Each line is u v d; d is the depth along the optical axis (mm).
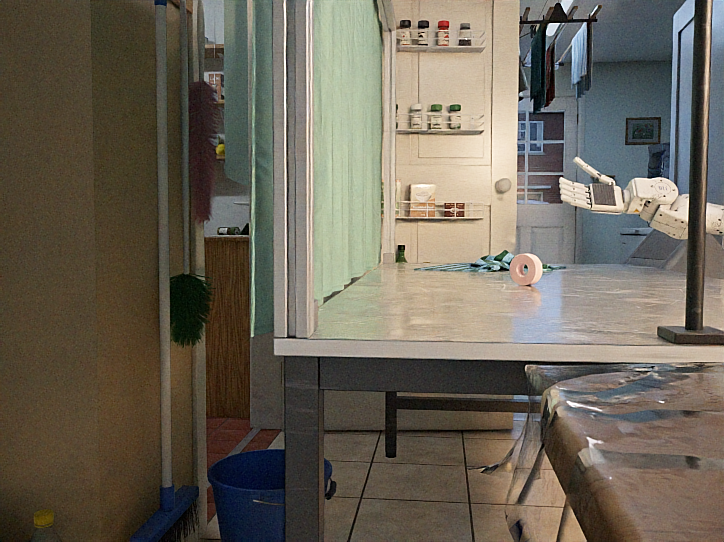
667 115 6238
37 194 1325
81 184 1314
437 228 2822
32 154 1321
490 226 2823
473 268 2030
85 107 1304
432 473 2376
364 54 1919
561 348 747
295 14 755
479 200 2814
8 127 1324
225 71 2954
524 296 1269
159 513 1502
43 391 1346
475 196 2813
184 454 1791
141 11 1511
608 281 1642
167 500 1511
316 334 805
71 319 1331
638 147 6281
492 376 766
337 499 2146
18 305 1342
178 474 1751
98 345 1334
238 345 3045
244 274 3024
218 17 4016
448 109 2796
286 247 772
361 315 983
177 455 1743
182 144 1603
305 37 756
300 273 771
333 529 1932
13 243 1336
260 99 788
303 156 763
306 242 768
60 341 1336
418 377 774
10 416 1357
